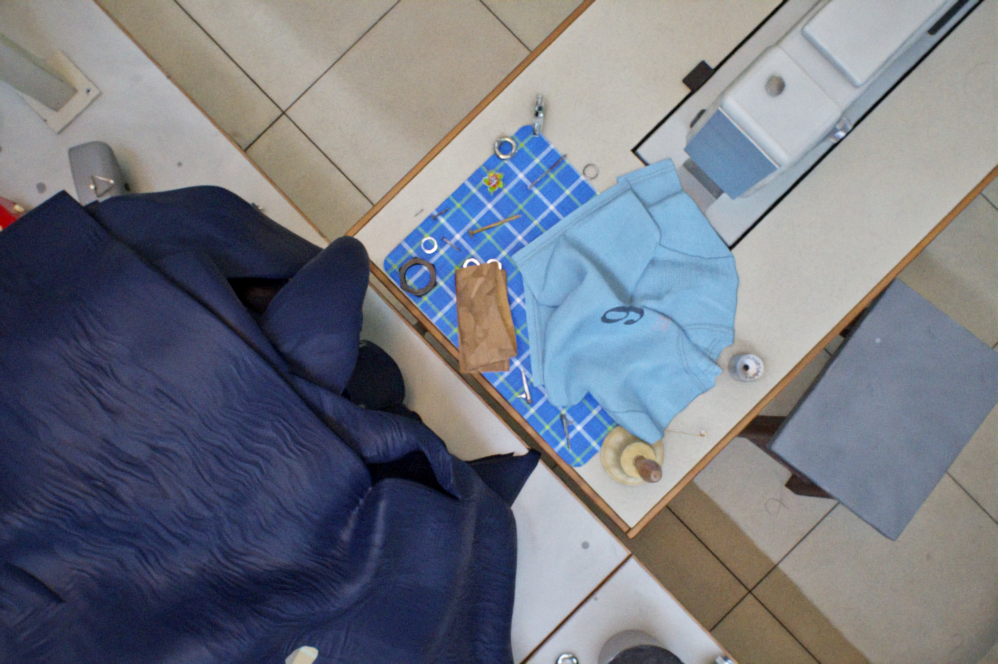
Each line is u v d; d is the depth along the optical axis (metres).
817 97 0.787
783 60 0.788
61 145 1.062
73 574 0.670
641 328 1.031
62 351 0.688
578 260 0.996
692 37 1.062
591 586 1.038
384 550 0.730
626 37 1.062
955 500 1.782
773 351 1.047
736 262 1.051
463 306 1.028
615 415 1.000
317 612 0.704
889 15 0.781
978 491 1.782
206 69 1.825
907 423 1.341
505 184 1.049
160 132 1.062
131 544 0.688
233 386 0.702
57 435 0.674
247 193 1.058
